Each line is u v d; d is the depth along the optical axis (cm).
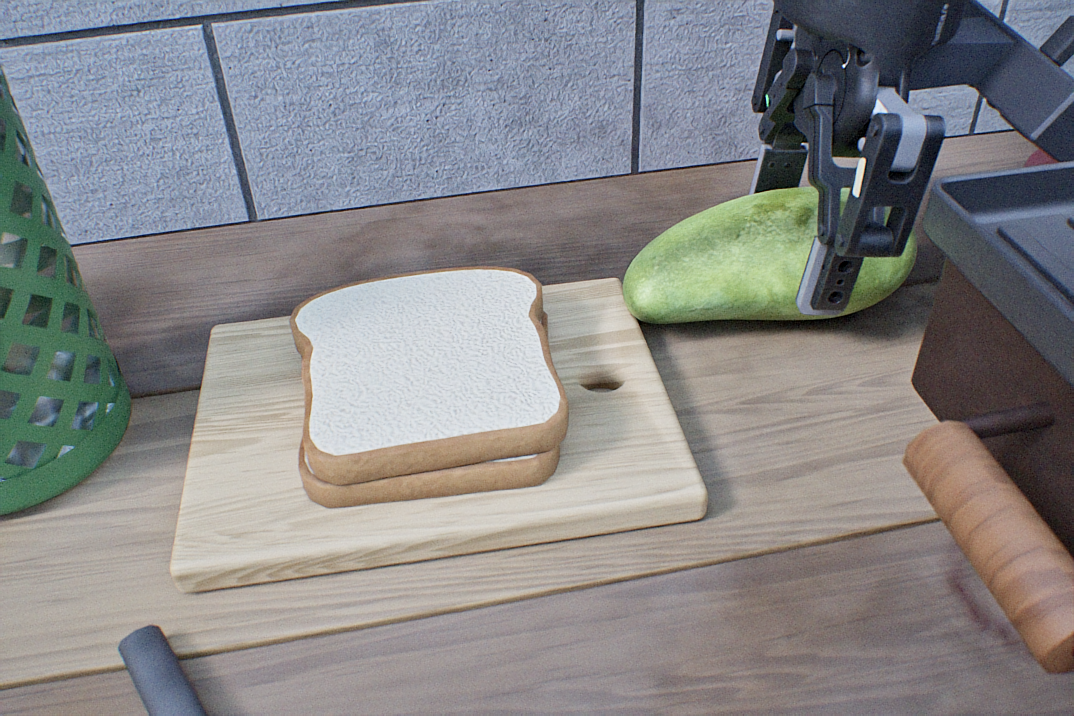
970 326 31.1
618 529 35.4
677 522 35.8
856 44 34.5
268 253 52.0
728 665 31.2
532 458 34.9
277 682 31.2
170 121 90.8
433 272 42.4
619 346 42.0
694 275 41.9
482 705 30.3
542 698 30.5
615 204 55.0
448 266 50.4
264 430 38.4
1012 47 37.1
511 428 34.3
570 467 36.3
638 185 56.7
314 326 39.5
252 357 42.2
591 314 44.0
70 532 36.5
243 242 53.0
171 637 32.6
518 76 95.1
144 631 31.8
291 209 99.2
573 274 49.5
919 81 38.1
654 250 43.2
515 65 94.3
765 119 45.0
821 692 30.3
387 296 41.1
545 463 35.1
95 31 84.5
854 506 36.5
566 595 33.6
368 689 30.9
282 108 92.3
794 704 30.0
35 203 33.3
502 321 39.4
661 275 42.1
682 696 30.4
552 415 34.8
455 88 94.6
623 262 50.2
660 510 35.1
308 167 96.7
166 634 32.7
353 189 99.2
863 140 34.7
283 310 47.7
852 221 35.7
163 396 42.8
